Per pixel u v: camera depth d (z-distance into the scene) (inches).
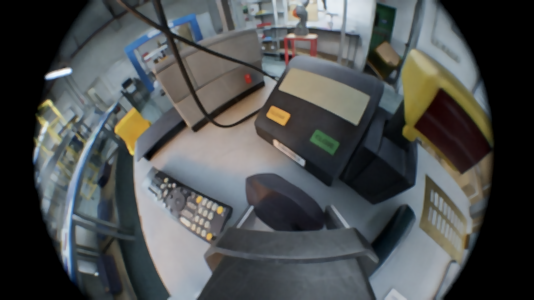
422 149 5.97
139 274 20.89
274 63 101.45
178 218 5.47
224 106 11.33
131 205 39.66
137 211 37.76
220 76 9.36
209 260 2.43
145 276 21.06
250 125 10.03
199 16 51.01
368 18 39.44
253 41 9.01
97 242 18.98
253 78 11.72
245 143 9.04
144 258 25.66
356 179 5.30
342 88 5.41
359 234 2.21
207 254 2.44
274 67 94.75
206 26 59.53
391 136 3.74
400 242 3.09
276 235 2.78
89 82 52.38
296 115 6.81
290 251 2.21
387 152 3.58
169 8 81.01
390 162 3.34
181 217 5.45
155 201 6.14
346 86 5.29
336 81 5.58
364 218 4.98
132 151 35.57
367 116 4.75
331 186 6.40
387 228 3.98
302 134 6.55
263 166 7.79
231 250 2.30
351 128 5.19
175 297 3.31
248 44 8.93
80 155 26.05
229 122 10.67
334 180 5.61
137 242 29.29
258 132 8.82
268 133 7.76
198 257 5.01
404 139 3.23
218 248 2.34
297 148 6.65
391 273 2.64
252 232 2.94
